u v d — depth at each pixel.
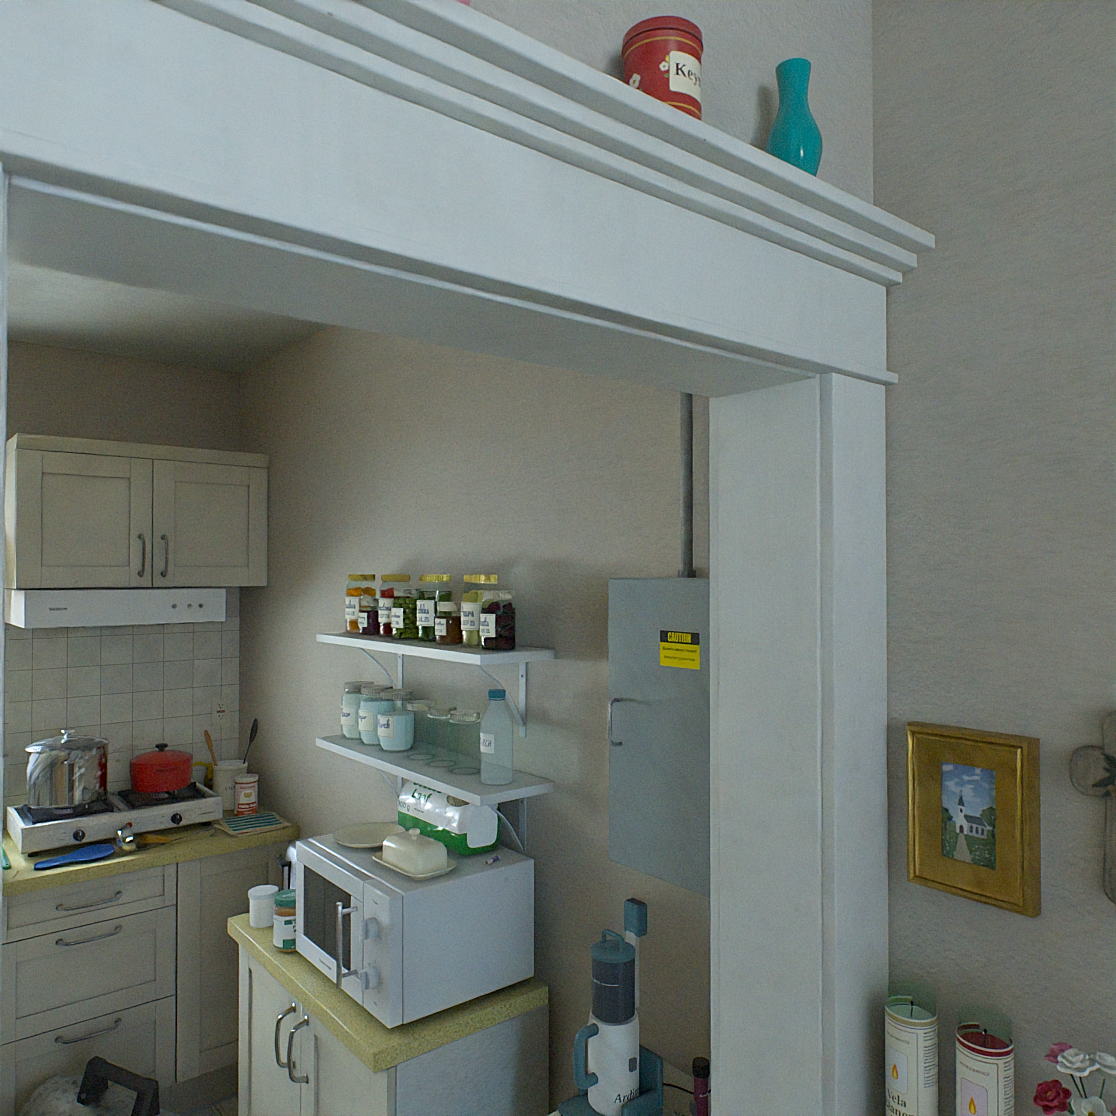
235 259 0.666
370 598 2.336
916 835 1.075
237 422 3.496
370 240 0.652
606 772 1.779
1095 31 0.950
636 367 1.016
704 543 1.579
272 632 3.210
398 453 2.475
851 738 1.075
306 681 2.965
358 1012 1.768
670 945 1.635
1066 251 0.971
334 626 2.795
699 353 0.951
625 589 1.559
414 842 1.821
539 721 1.954
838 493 1.063
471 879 1.797
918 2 1.110
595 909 1.801
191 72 0.583
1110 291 0.936
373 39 0.633
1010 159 1.019
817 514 1.070
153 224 0.599
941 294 1.083
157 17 0.570
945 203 1.080
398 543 2.470
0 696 0.529
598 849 1.796
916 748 1.076
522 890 1.880
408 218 0.687
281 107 0.622
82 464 2.855
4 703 2.975
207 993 2.844
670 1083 1.539
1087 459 0.952
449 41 0.665
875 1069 1.101
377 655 2.563
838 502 1.063
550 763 1.922
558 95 0.735
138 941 2.714
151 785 2.949
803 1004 1.078
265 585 3.235
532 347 0.926
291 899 2.049
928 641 1.092
